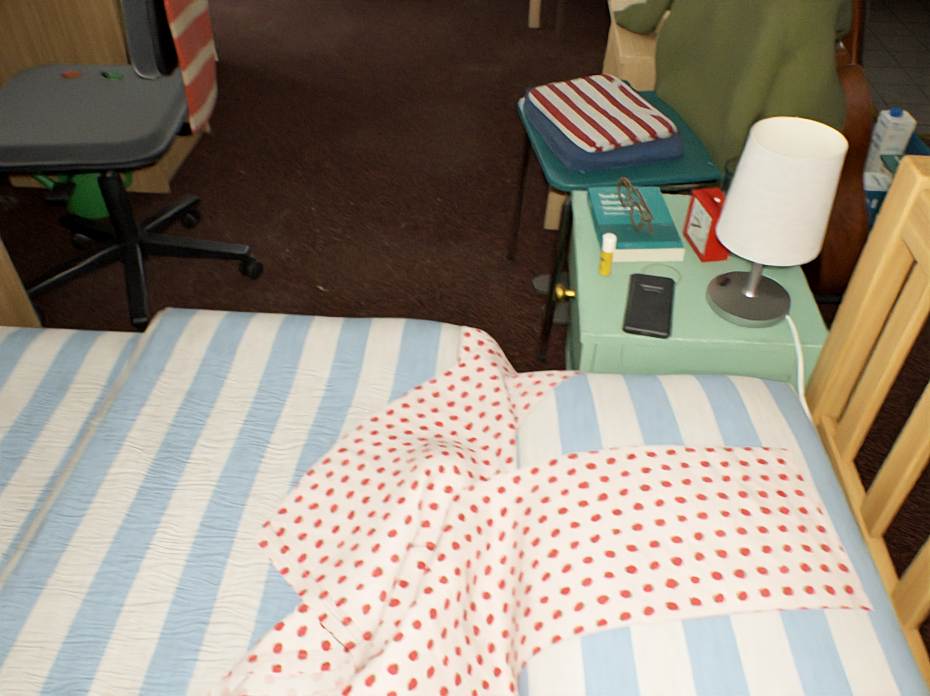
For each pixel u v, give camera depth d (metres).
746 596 0.719
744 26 1.468
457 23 3.376
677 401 0.934
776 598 0.719
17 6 1.990
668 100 1.753
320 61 3.065
